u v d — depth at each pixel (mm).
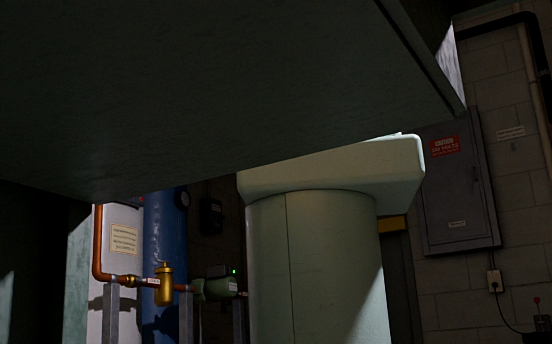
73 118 527
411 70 474
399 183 1062
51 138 568
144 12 378
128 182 712
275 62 449
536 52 3148
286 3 377
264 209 1095
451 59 550
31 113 512
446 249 3165
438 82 511
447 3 606
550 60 3261
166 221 2624
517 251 3106
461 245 3130
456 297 3206
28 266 746
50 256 766
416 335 3253
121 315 2095
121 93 485
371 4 383
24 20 379
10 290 716
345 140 616
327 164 1062
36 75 449
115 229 2161
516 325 3021
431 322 3241
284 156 653
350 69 467
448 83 514
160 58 434
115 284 1906
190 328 2202
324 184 1056
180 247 2655
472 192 3164
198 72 458
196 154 632
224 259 3780
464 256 3237
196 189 3660
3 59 424
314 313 999
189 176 703
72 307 743
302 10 385
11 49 412
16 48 411
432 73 494
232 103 515
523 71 3322
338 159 1062
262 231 1089
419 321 3263
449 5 594
